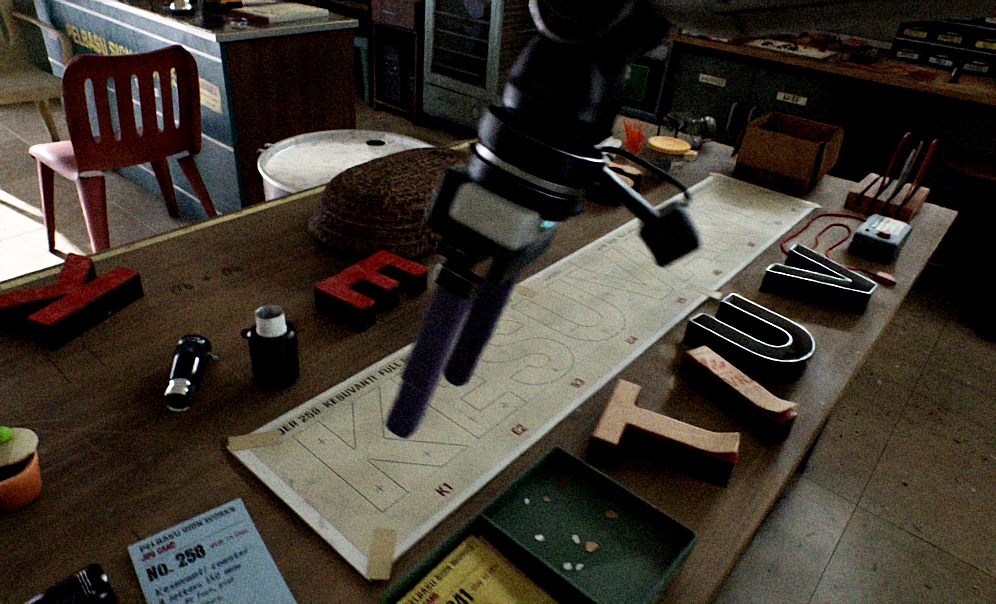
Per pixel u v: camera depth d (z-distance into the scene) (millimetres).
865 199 1401
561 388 839
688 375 870
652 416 752
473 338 428
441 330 342
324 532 632
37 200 2980
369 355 878
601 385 850
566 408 808
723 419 818
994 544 1696
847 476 1865
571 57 301
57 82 3053
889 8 241
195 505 654
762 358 869
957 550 1672
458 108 3973
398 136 1833
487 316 420
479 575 600
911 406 2154
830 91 2599
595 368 880
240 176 2515
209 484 678
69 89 1996
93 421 741
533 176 319
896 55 2678
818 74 2591
